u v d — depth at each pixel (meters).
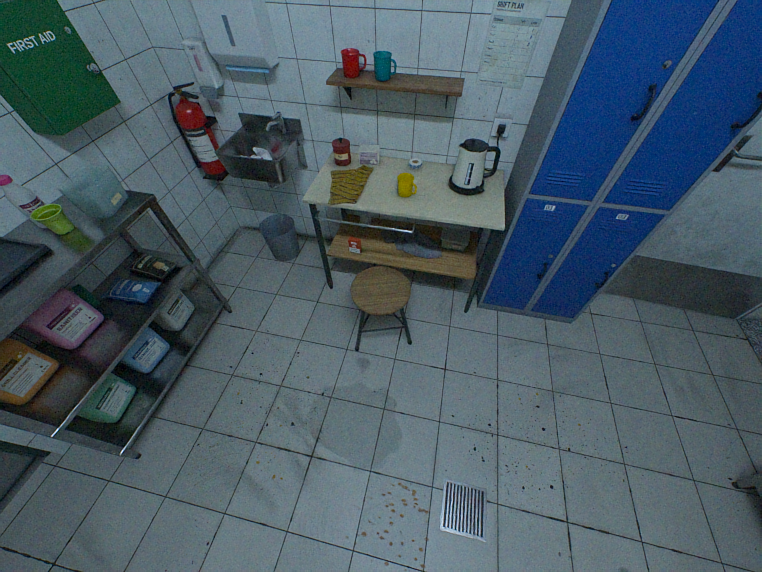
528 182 1.326
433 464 1.520
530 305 1.938
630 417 1.654
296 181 2.107
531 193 1.361
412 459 1.533
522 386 1.756
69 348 1.331
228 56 1.474
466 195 1.585
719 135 1.059
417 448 1.563
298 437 1.595
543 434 1.603
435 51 1.388
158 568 1.294
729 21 0.858
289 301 2.118
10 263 1.106
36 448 1.494
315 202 1.564
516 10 1.231
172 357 1.716
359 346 1.910
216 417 1.657
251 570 1.288
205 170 2.001
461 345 1.913
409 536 1.353
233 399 1.714
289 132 1.806
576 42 1.037
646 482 1.476
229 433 1.608
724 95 0.977
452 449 1.560
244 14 1.327
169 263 1.609
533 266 1.684
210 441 1.585
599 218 1.384
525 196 1.378
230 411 1.675
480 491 1.451
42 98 1.145
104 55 1.429
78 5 1.309
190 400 1.712
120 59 1.496
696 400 1.709
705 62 0.929
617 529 1.369
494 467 1.512
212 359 1.859
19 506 1.426
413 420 1.645
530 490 1.455
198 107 1.773
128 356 1.515
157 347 1.659
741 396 1.723
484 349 1.896
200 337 1.802
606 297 2.135
